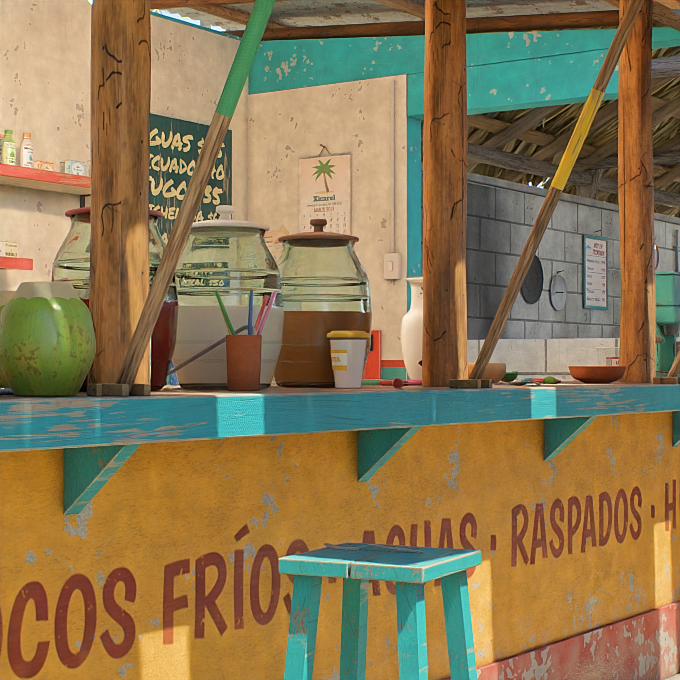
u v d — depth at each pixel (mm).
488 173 10569
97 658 2568
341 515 3178
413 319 4256
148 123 2697
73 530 2525
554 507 3998
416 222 6487
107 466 2454
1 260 5341
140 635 2658
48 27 5882
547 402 3560
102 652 2578
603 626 4230
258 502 2943
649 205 4559
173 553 2733
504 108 6233
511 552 3799
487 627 3692
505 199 9693
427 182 3622
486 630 3688
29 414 2190
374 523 3282
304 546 3065
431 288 3608
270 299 2971
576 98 6002
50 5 5893
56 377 2351
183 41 6551
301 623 2577
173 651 2730
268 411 2662
